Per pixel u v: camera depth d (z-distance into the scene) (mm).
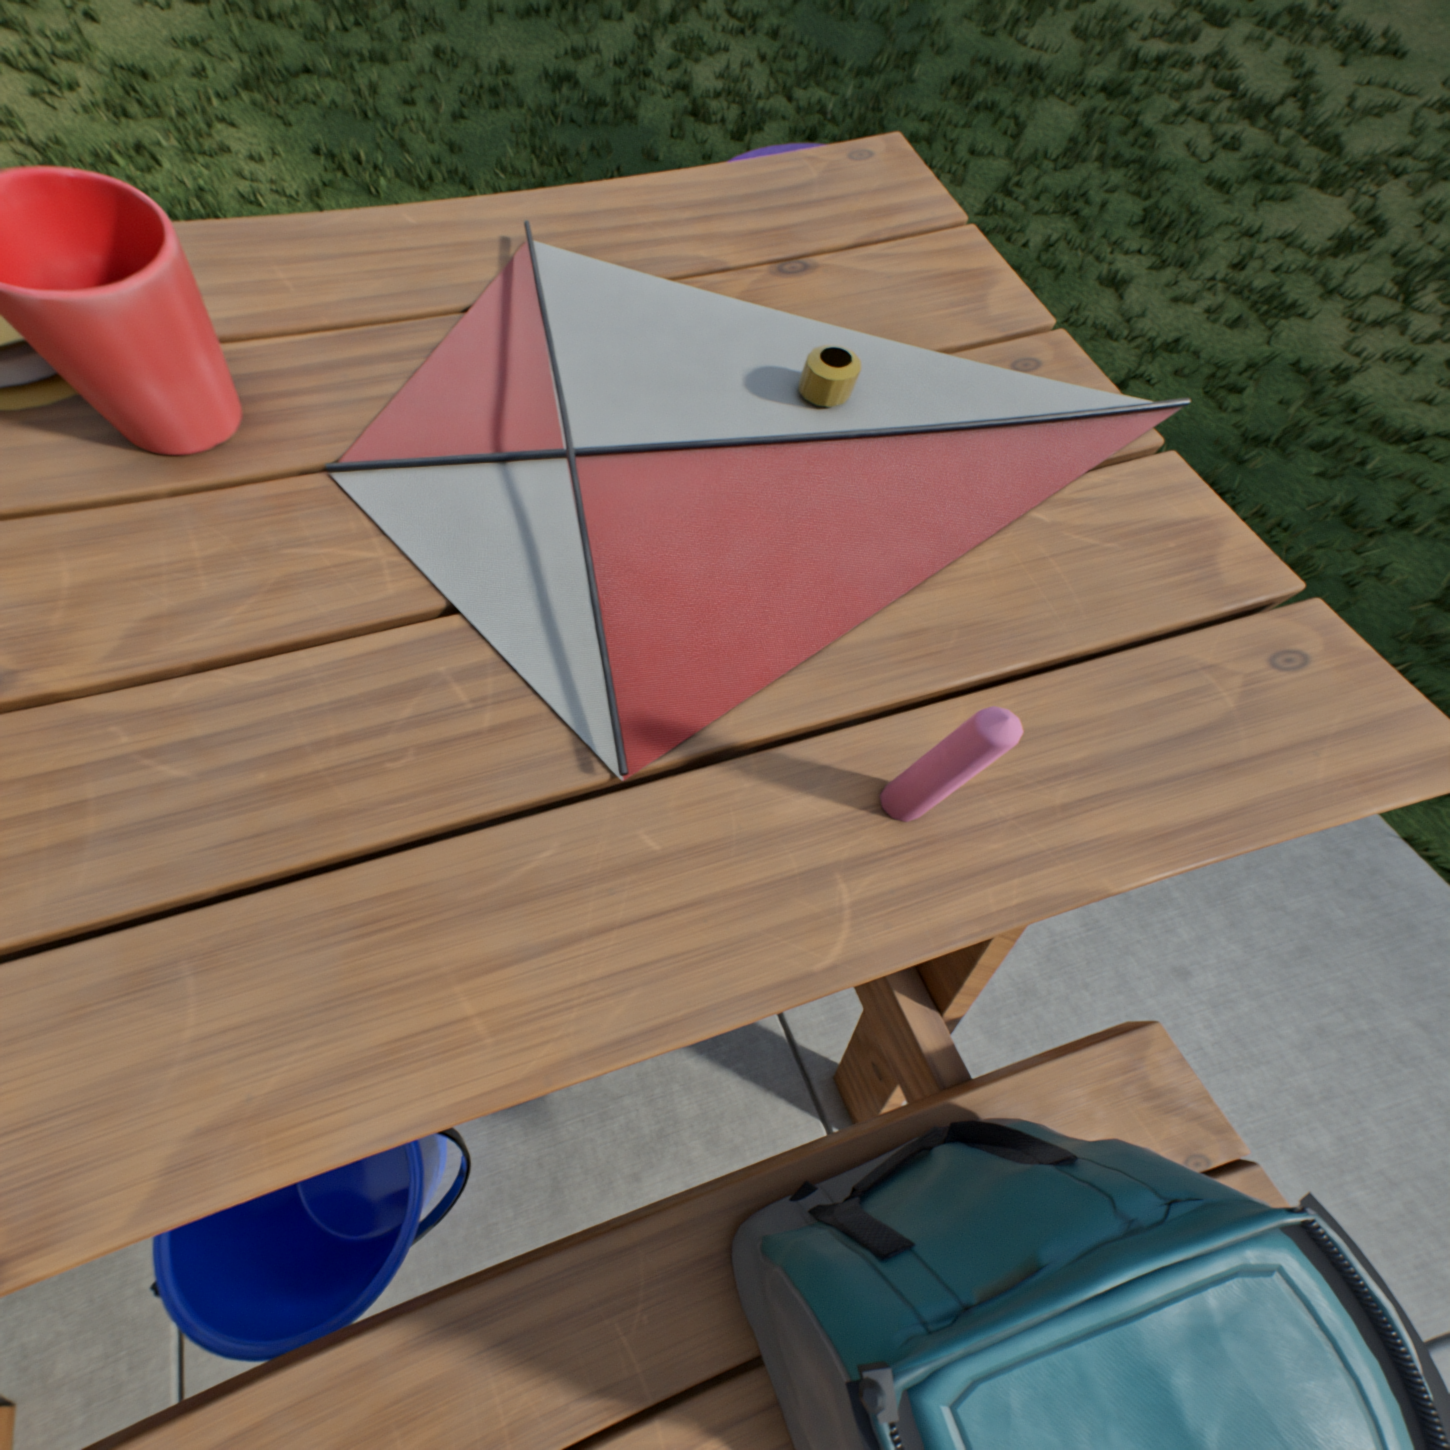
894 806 333
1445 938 1113
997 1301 333
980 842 338
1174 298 1766
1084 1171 389
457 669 365
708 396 461
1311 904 1125
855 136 2006
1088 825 345
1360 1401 310
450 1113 278
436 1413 474
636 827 333
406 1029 290
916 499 430
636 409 451
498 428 438
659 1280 509
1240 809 353
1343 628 403
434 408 442
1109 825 345
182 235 500
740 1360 493
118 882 310
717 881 324
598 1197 906
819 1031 1005
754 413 456
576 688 361
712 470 431
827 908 321
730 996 302
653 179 563
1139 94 2127
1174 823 348
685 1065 978
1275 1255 329
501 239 522
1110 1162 397
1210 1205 350
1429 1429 308
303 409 439
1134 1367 309
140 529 393
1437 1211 958
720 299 503
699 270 522
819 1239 426
